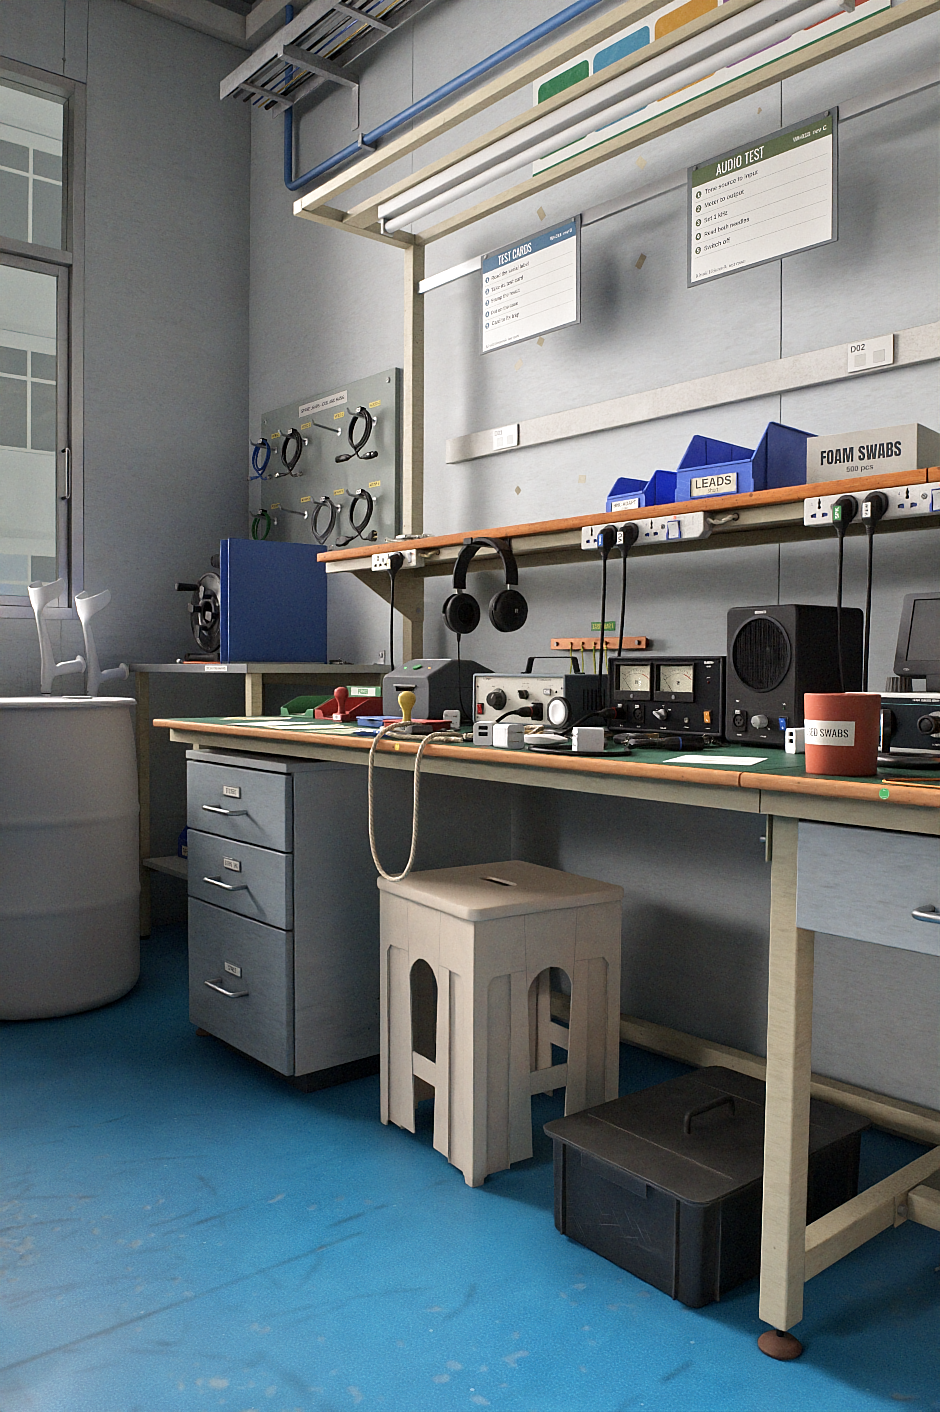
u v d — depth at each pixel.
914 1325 1.309
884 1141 1.841
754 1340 1.284
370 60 2.986
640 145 2.255
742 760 1.316
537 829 2.541
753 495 1.634
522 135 2.064
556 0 2.430
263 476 3.437
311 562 2.867
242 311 3.511
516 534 2.036
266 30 3.366
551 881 1.867
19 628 3.088
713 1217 1.353
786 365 1.982
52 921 2.428
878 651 1.877
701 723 1.649
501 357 2.600
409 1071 1.836
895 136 1.823
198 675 3.457
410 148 2.163
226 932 2.173
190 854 2.288
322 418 3.170
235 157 3.472
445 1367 1.234
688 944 2.209
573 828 2.452
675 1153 1.458
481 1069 1.679
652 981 2.284
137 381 3.289
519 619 2.003
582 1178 1.498
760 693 1.526
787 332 1.999
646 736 1.632
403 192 2.355
